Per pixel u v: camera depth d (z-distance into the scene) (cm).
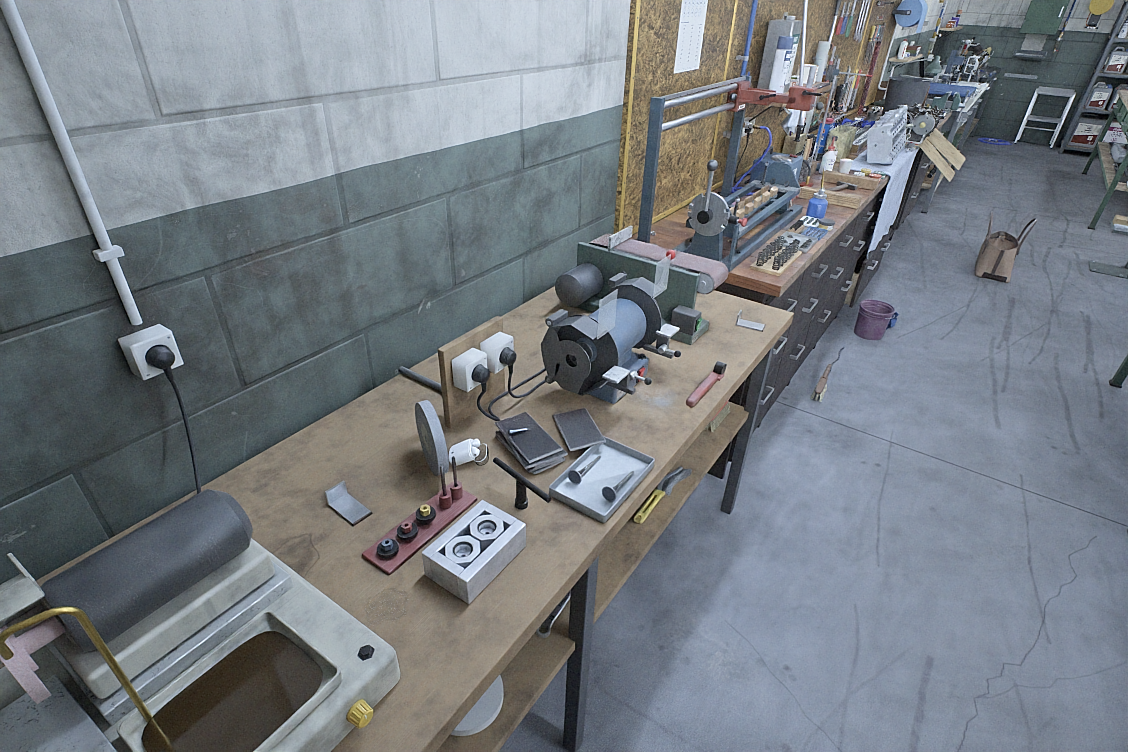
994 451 270.5
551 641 133.3
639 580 206.1
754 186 255.3
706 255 210.8
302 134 113.2
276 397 127.7
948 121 523.0
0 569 95.9
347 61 115.6
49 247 87.3
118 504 107.8
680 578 207.4
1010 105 838.0
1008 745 164.6
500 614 96.2
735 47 254.7
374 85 122.2
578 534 110.6
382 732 80.7
